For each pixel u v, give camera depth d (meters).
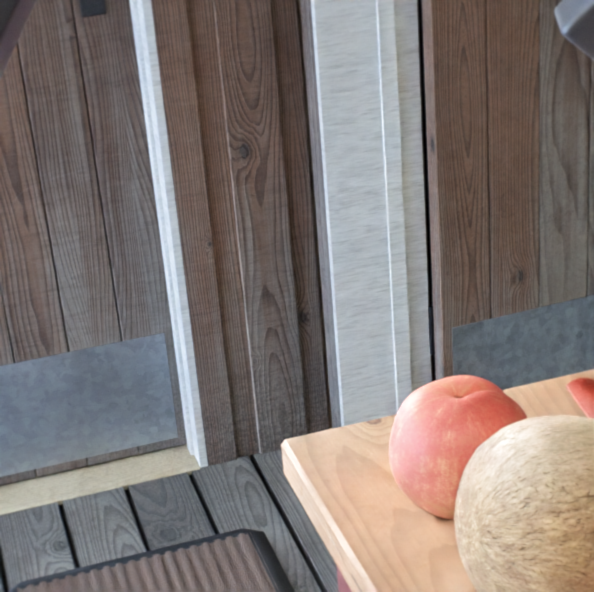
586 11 0.557
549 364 2.567
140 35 2.268
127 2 2.273
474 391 0.770
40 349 2.474
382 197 2.363
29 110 2.296
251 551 2.308
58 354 2.488
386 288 2.438
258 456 2.603
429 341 2.509
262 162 2.373
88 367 2.516
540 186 2.408
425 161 2.468
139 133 2.369
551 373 2.577
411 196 2.379
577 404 0.887
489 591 0.655
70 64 2.285
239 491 2.497
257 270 2.453
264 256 2.446
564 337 2.554
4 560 2.356
